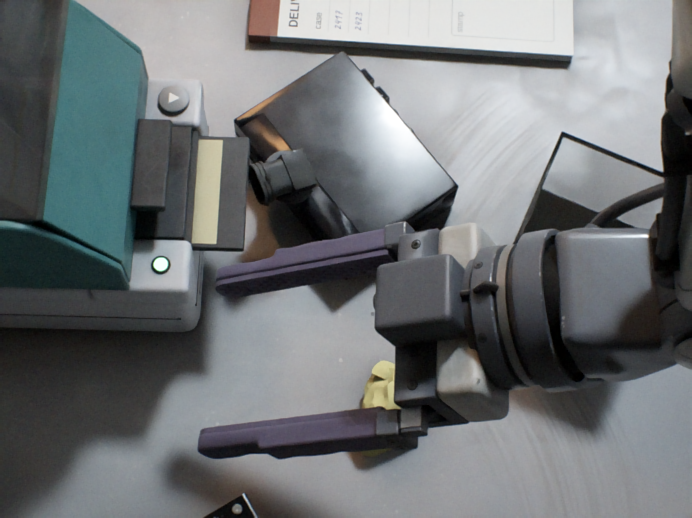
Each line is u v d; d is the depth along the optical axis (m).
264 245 0.713
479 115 0.750
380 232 0.557
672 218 0.374
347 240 0.564
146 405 0.675
